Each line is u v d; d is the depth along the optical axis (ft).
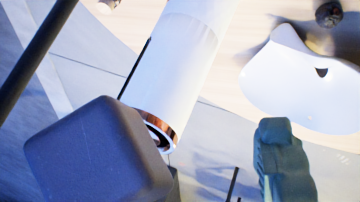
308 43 1.892
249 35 1.981
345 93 1.947
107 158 0.380
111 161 0.379
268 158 0.808
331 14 1.663
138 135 0.403
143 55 1.375
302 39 1.886
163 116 1.279
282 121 0.852
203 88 2.430
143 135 0.420
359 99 1.915
